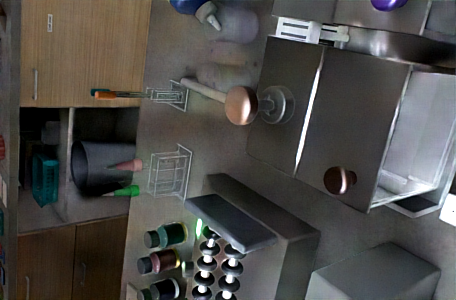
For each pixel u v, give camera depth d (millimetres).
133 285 962
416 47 408
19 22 1721
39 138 2324
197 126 724
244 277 544
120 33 2026
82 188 2390
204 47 694
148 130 860
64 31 1862
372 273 385
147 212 886
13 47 1738
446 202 404
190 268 648
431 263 422
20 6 1703
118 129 2765
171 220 812
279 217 536
